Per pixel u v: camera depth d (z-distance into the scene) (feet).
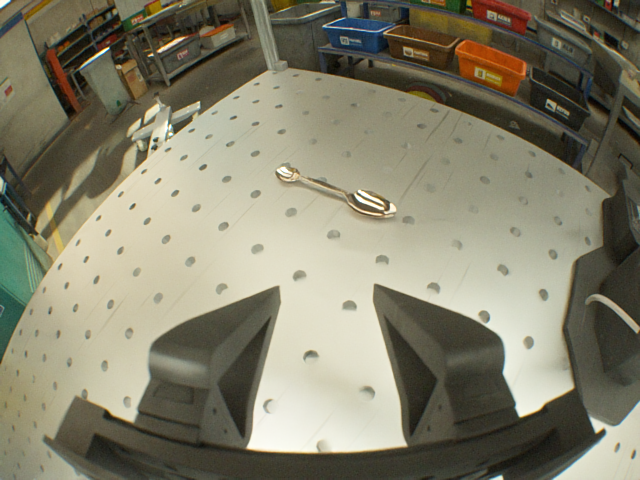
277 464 0.166
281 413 0.657
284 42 6.096
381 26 5.070
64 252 1.111
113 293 0.928
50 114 9.435
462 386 0.210
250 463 0.165
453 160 1.040
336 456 0.179
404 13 9.072
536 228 0.821
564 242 0.769
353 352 0.723
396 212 0.942
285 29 5.704
